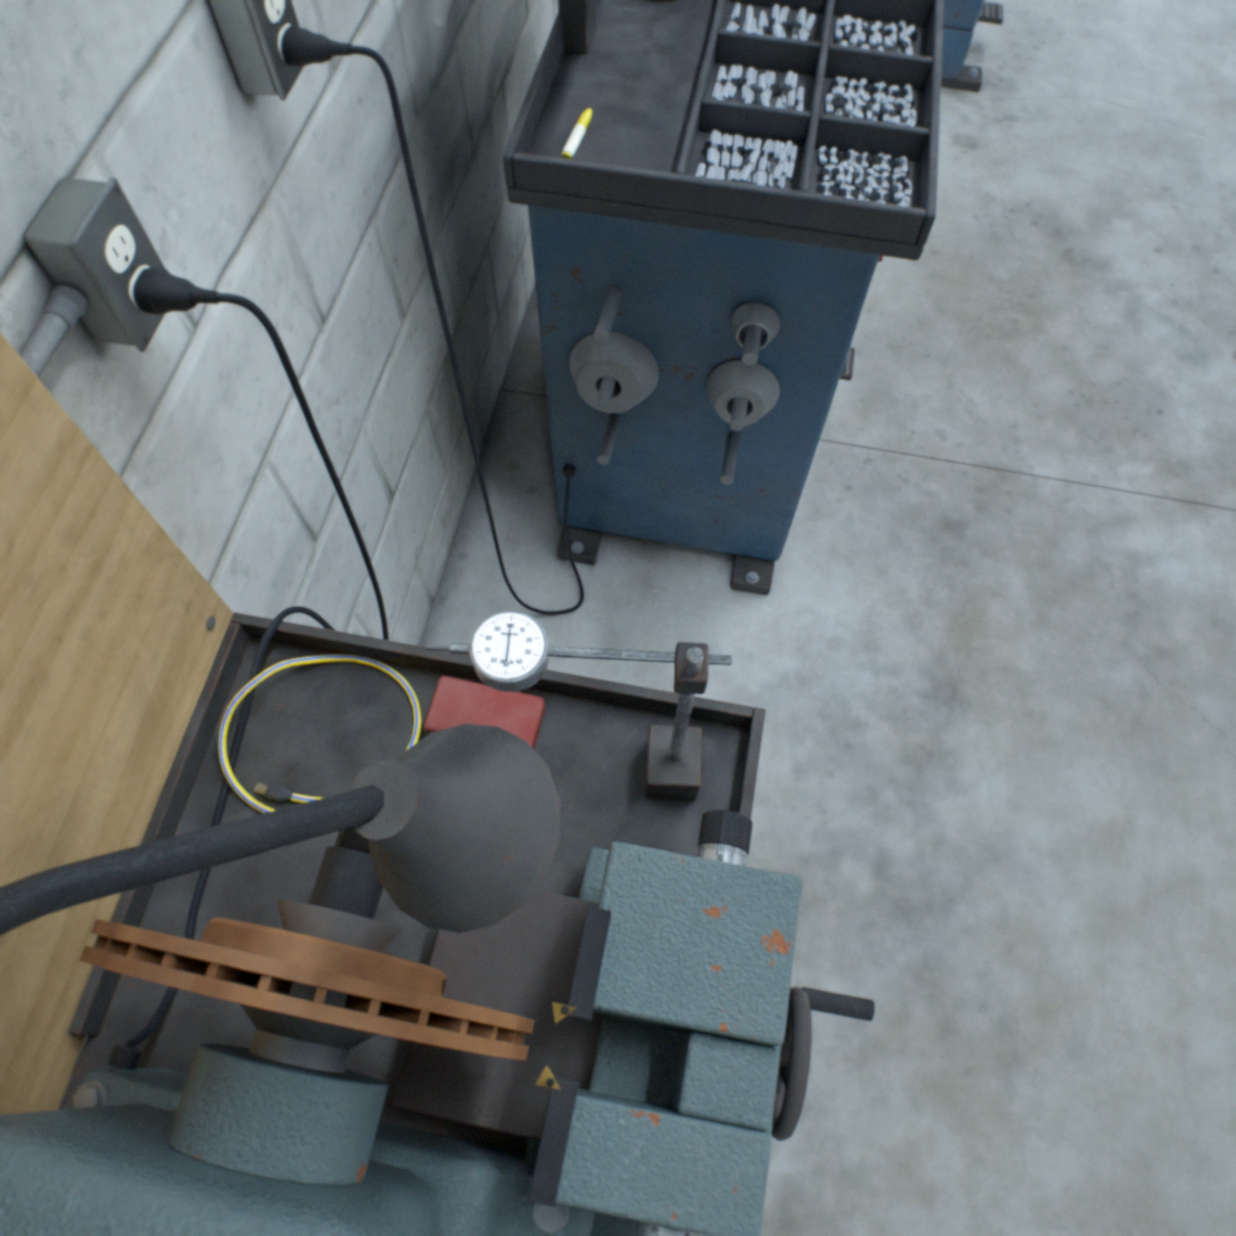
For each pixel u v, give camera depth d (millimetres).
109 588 725
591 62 1212
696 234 1162
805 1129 1446
